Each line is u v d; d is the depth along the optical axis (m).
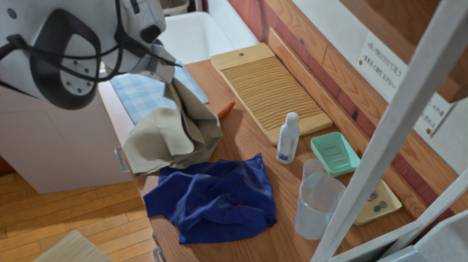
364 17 0.383
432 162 0.592
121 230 1.604
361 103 0.703
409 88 0.229
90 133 1.420
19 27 0.363
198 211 0.627
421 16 0.365
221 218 0.635
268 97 0.834
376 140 0.279
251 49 0.924
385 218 0.687
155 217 0.654
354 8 0.392
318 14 0.750
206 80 0.872
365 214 0.687
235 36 1.142
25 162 1.481
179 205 0.652
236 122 0.801
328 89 0.805
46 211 1.630
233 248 0.631
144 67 0.509
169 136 0.713
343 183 0.727
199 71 0.888
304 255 0.633
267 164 0.740
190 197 0.650
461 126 0.535
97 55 0.409
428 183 0.618
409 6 0.374
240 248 0.632
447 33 0.194
